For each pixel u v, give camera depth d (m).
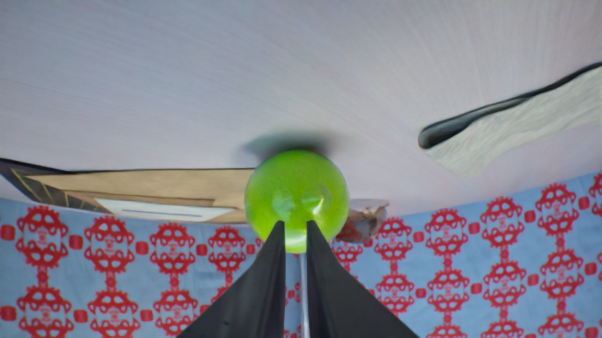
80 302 0.351
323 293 0.054
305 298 0.805
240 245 0.695
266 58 0.065
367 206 0.396
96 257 0.409
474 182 0.266
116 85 0.066
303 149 0.123
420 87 0.079
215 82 0.073
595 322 0.252
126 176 0.159
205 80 0.072
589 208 0.322
